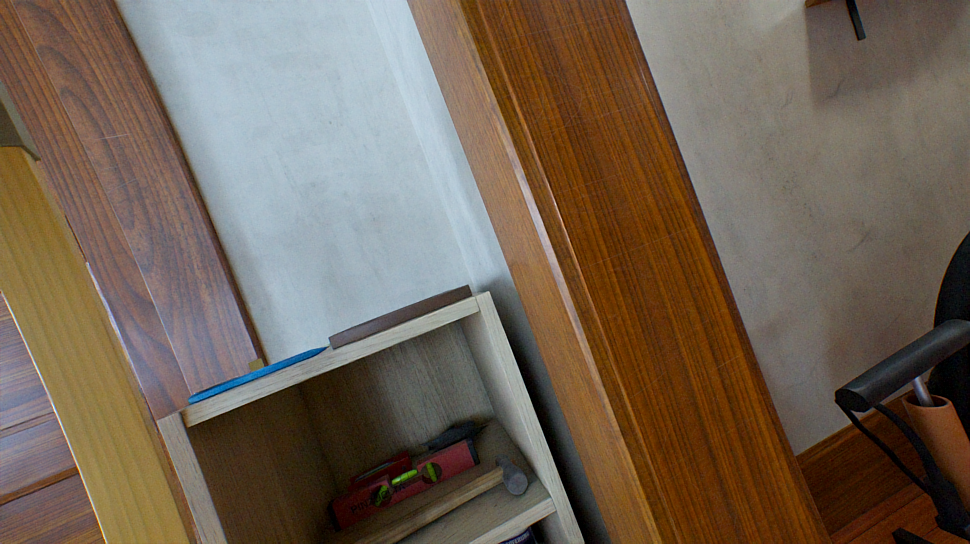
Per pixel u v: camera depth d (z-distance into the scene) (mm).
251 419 451
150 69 636
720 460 288
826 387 926
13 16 667
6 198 287
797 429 897
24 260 284
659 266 287
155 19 644
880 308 984
